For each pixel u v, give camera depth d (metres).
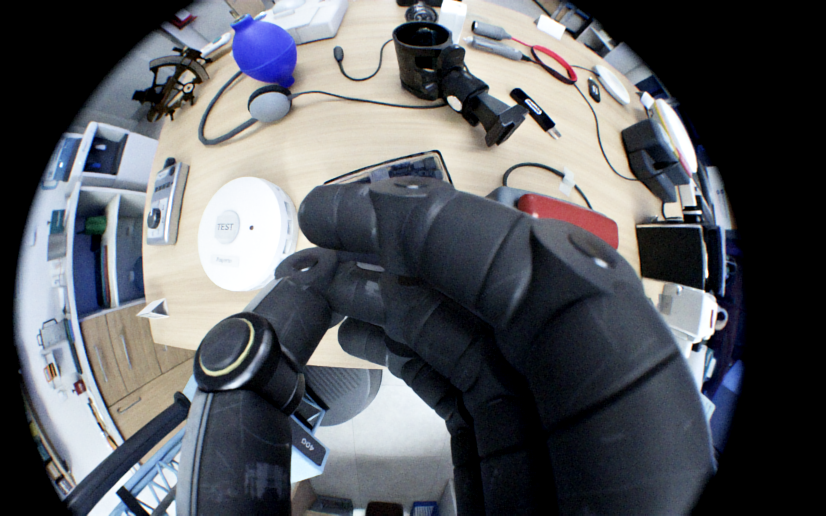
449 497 1.231
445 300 0.059
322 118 0.148
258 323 0.054
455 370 0.053
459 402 0.068
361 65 0.125
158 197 0.150
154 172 0.159
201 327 0.211
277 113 0.132
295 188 0.168
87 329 0.307
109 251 0.430
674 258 0.081
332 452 1.319
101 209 0.357
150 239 0.164
